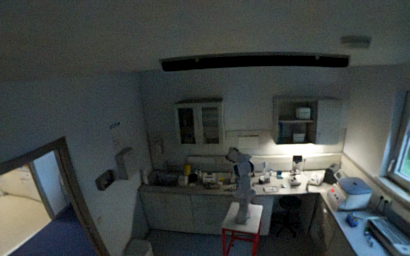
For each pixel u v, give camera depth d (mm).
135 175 2657
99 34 408
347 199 1767
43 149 1172
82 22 294
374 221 1465
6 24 240
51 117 1273
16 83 958
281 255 2286
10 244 2420
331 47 801
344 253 1474
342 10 291
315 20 387
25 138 1025
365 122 2068
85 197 1619
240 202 2030
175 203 2658
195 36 602
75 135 1559
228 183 2726
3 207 3271
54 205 3040
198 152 3031
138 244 2178
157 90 2855
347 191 1777
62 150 1376
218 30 533
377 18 315
